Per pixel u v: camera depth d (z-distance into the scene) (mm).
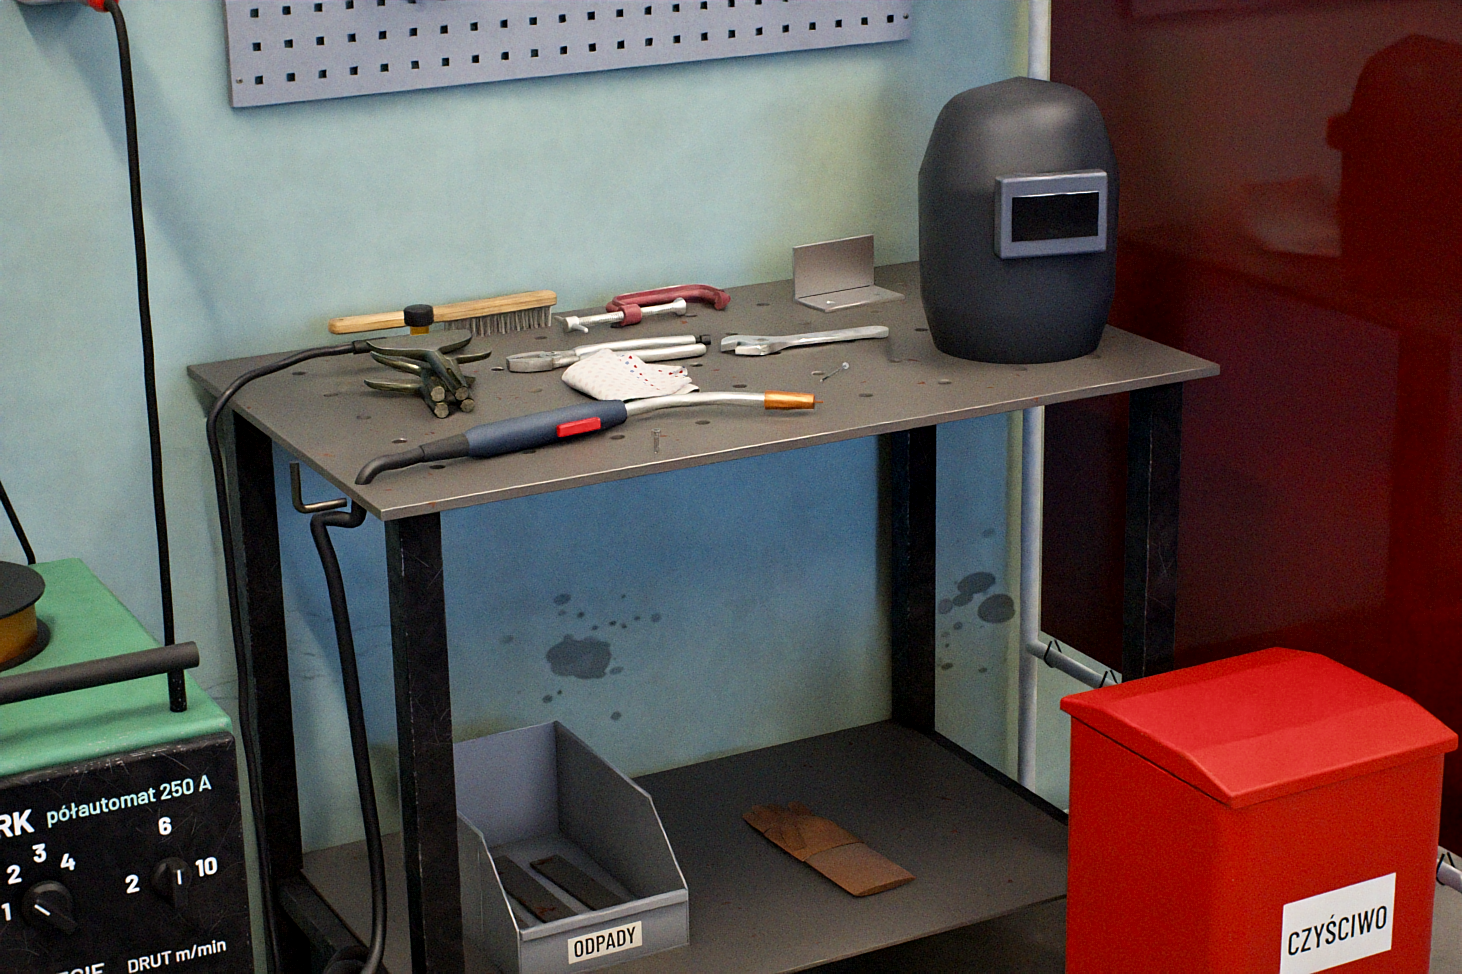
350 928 3128
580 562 3452
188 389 3144
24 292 3022
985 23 3524
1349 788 2795
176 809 2397
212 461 2980
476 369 3073
